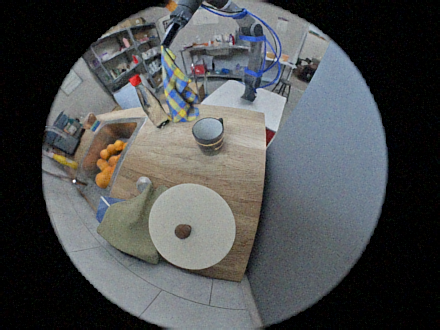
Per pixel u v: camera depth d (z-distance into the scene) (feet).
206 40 4.677
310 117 0.418
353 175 0.165
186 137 1.165
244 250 0.697
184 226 0.467
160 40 4.439
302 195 0.426
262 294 0.324
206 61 6.474
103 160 1.648
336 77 0.181
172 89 0.919
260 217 0.913
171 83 0.883
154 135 1.228
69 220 0.373
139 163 1.085
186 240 0.522
